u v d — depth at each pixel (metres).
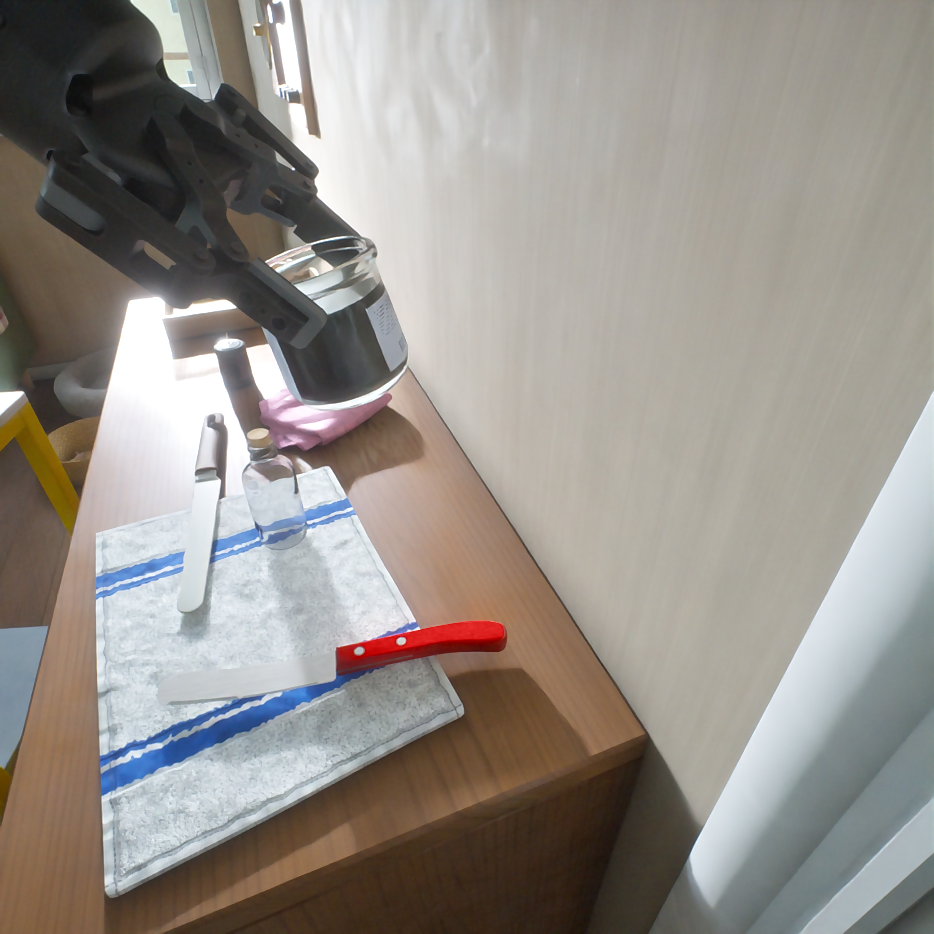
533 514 0.448
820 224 0.176
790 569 0.217
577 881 0.452
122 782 0.322
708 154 0.211
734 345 0.219
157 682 0.372
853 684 0.180
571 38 0.273
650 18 0.223
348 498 0.526
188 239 0.220
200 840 0.299
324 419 0.602
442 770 0.330
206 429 0.599
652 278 0.255
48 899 0.282
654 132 0.235
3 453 1.979
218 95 0.290
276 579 0.442
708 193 0.215
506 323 0.417
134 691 0.367
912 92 0.146
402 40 0.496
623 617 0.348
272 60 1.222
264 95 1.806
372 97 0.626
